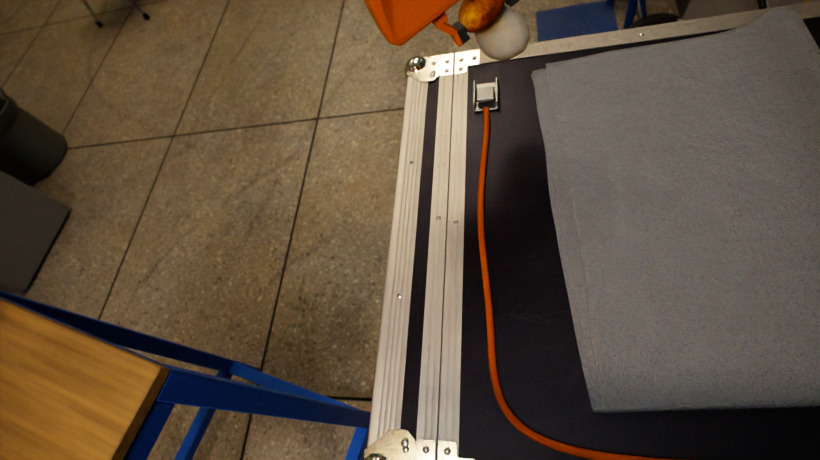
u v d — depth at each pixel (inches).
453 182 22.32
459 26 17.70
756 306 16.05
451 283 19.82
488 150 22.78
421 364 18.47
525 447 16.21
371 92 64.40
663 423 15.53
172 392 17.23
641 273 17.55
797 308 15.70
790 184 17.78
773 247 16.85
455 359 18.22
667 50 22.26
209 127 69.58
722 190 18.35
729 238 17.40
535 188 21.09
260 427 45.35
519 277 19.25
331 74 68.42
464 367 18.05
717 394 15.20
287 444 43.90
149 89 78.46
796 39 19.77
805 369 14.85
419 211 22.07
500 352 17.98
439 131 24.09
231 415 46.70
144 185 66.93
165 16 89.09
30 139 69.97
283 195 59.26
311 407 27.68
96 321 30.12
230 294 53.89
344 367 46.16
